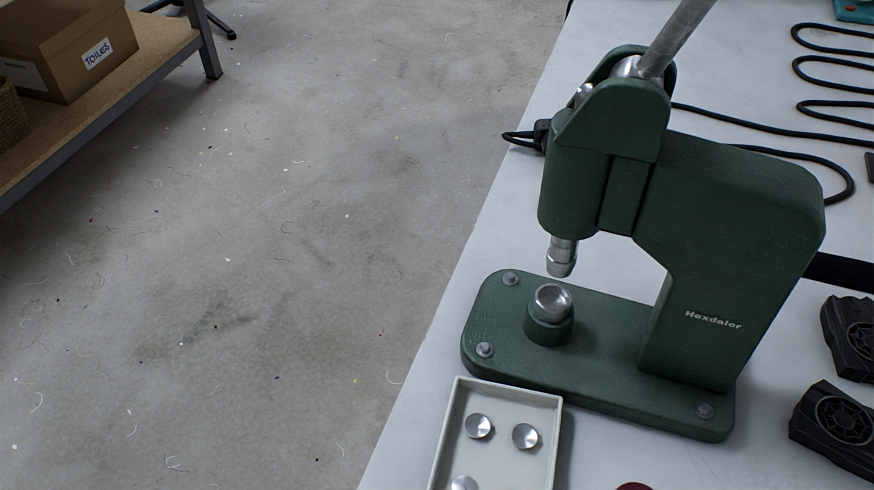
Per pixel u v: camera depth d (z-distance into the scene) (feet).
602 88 1.171
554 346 1.788
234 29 8.565
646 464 1.627
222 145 6.813
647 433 1.686
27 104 6.212
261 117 7.165
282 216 6.052
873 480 1.580
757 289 1.389
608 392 1.690
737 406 1.740
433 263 5.631
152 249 5.760
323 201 6.196
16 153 5.682
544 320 1.743
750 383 1.789
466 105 7.314
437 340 1.894
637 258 2.119
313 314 5.246
